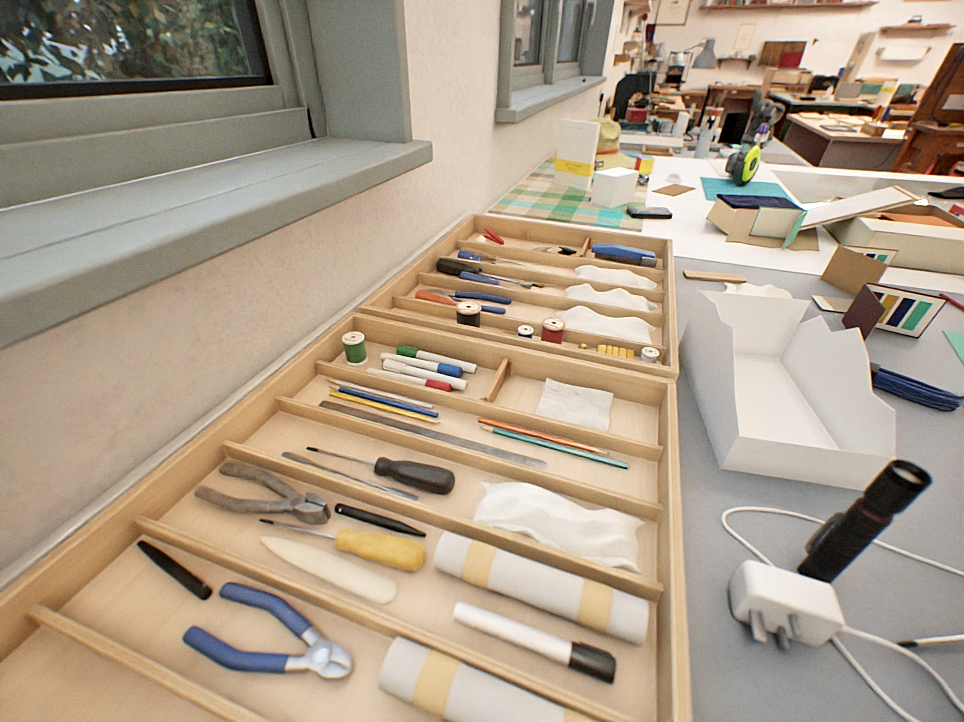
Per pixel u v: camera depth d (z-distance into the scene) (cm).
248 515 44.0
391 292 78.0
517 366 63.0
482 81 108.7
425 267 89.6
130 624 35.7
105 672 33.1
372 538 39.9
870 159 354.6
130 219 38.7
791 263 102.6
